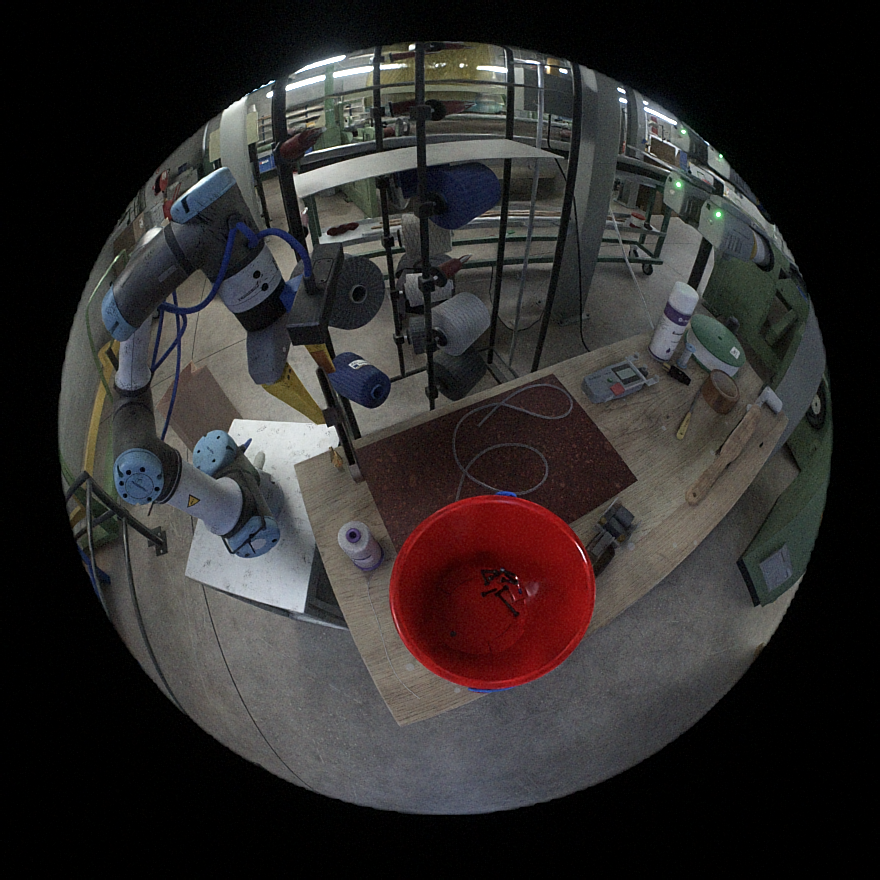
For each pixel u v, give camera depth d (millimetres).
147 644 673
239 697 884
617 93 812
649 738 723
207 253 216
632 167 1675
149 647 672
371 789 676
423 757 818
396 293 1245
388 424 1639
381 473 593
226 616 1098
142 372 316
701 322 767
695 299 595
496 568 494
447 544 411
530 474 590
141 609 1008
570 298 1938
